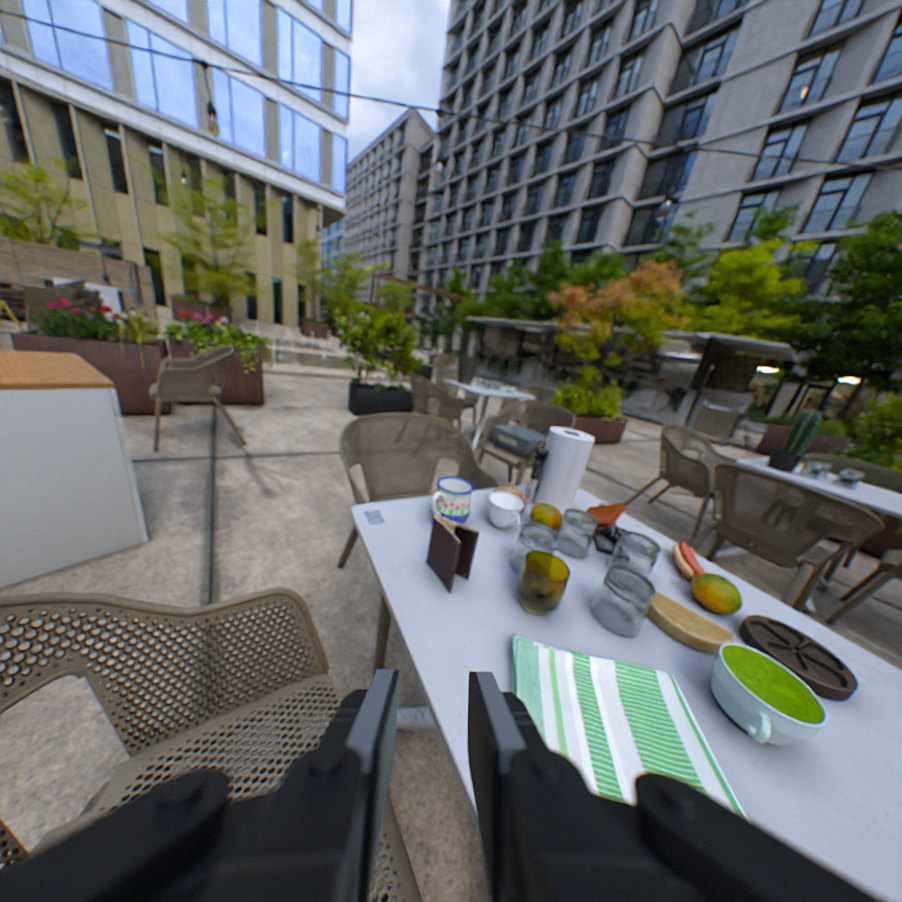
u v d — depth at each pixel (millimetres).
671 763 340
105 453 1272
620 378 8962
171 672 513
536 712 367
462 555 563
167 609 496
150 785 468
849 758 387
